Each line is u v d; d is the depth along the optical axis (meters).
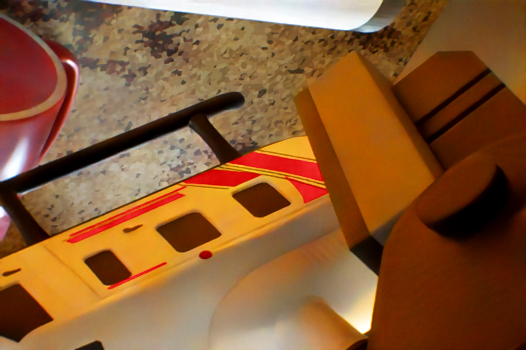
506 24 0.756
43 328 0.102
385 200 0.077
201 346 0.109
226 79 0.529
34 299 0.105
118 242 0.111
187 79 0.518
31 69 0.411
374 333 0.062
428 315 0.060
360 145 0.086
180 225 0.112
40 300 0.105
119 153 0.121
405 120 0.091
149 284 0.106
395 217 0.074
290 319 0.109
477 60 0.095
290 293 0.109
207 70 0.520
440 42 0.795
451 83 0.095
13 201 0.115
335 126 0.093
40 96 0.398
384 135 0.085
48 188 0.526
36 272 0.108
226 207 0.113
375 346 0.061
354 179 0.082
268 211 0.113
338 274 0.111
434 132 0.090
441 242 0.065
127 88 0.506
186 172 0.560
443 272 0.063
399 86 0.102
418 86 0.099
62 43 0.473
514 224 0.061
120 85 0.503
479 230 0.063
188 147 0.549
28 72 0.409
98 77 0.494
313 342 0.107
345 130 0.091
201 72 0.519
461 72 0.096
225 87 0.532
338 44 0.546
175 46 0.501
